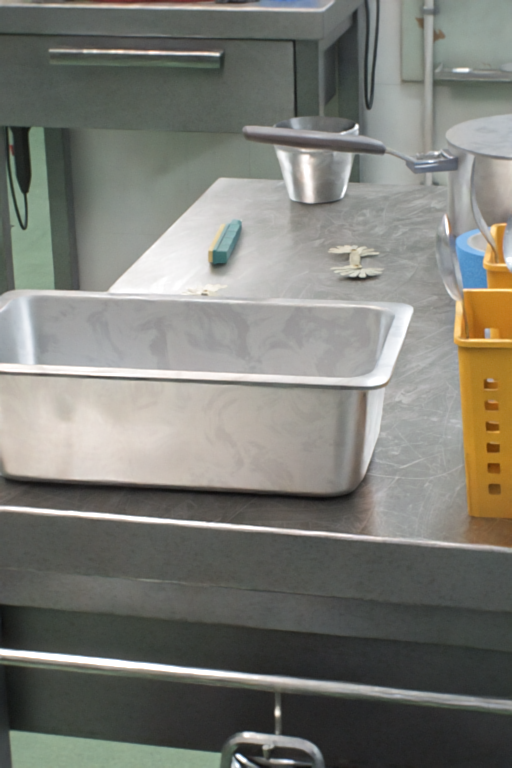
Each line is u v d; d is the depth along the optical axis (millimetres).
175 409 1368
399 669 1420
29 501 1399
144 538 1372
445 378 1606
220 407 1361
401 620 1371
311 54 3232
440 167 1940
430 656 1410
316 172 2084
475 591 1324
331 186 2099
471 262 1767
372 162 3687
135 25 3275
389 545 1328
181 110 3321
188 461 1386
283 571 1355
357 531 1338
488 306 1400
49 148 3774
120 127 3359
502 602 1322
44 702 1505
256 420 1360
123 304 1507
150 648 1465
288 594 1385
